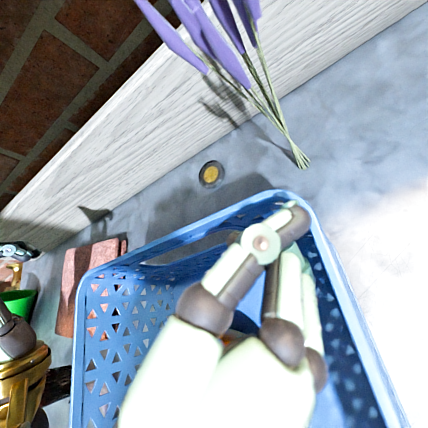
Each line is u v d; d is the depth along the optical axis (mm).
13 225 370
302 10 178
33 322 466
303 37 198
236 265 73
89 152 263
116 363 191
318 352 74
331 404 163
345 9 185
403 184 174
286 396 58
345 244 187
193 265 220
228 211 122
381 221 177
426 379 144
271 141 249
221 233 258
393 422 69
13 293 489
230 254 76
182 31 180
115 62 258
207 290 71
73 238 454
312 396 64
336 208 197
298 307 72
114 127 239
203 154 303
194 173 305
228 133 287
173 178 326
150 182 346
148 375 60
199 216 282
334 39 205
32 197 315
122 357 196
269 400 56
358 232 184
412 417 144
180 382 57
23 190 317
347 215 191
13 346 219
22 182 397
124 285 219
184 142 283
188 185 306
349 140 204
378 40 210
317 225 95
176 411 55
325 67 230
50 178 289
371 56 210
